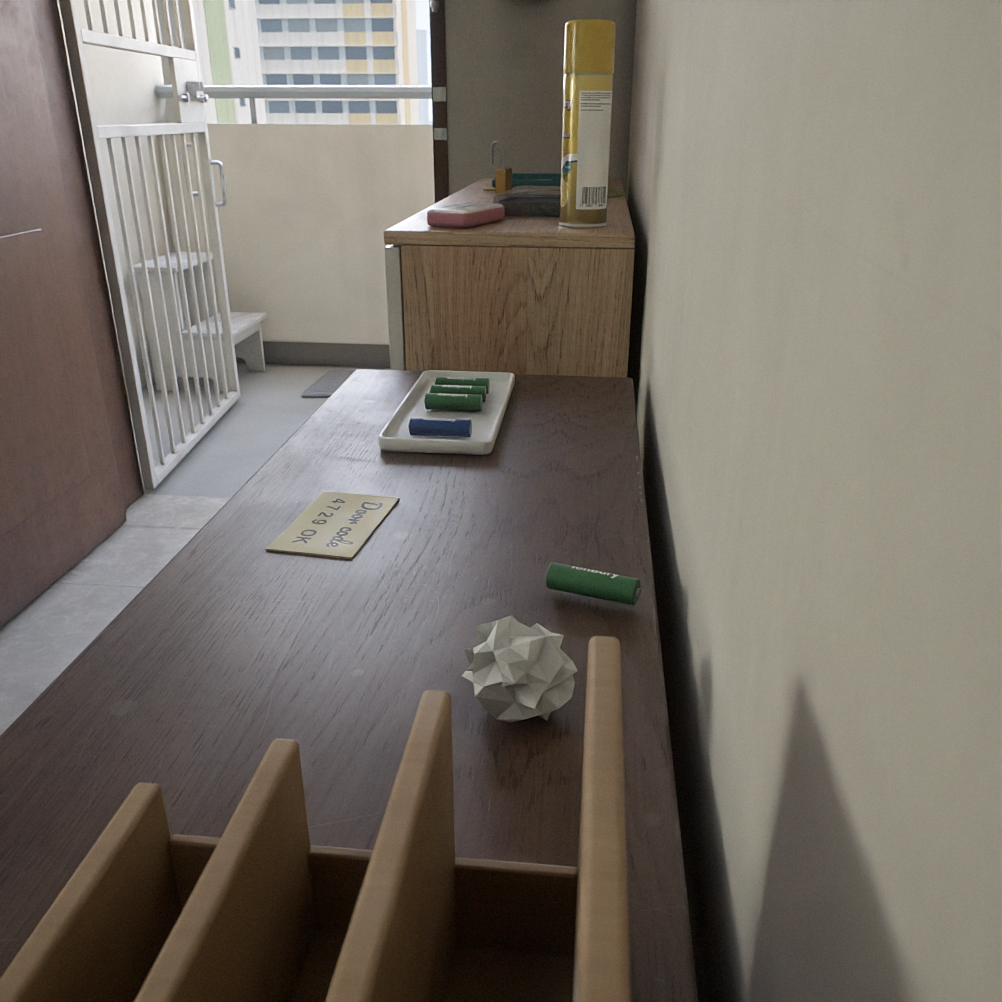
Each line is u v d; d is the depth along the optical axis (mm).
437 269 1012
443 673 416
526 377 882
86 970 225
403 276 1019
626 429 738
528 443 706
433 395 765
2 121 1860
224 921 201
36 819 329
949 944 127
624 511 586
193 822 328
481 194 1448
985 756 119
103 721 382
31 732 375
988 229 125
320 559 521
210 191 3127
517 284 1009
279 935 239
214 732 376
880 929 156
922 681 142
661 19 925
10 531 1945
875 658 165
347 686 406
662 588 617
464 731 377
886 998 151
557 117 1915
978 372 126
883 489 164
